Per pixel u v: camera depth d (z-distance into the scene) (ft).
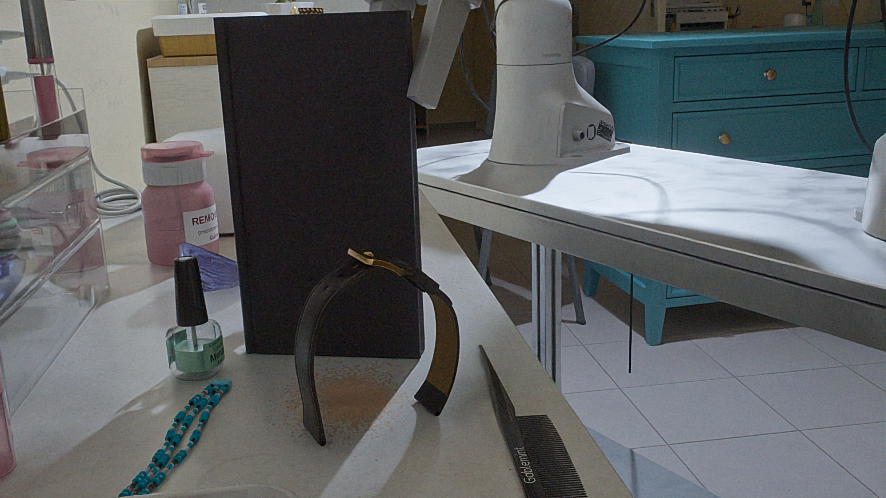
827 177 3.684
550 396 1.552
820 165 8.350
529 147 4.205
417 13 23.259
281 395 1.597
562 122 4.160
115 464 1.371
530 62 4.133
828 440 6.527
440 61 1.608
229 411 1.540
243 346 1.839
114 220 3.037
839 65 8.163
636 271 3.056
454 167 4.228
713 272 2.770
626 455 4.737
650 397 7.340
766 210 3.156
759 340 8.470
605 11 14.846
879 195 2.772
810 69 8.107
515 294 10.079
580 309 8.987
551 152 4.190
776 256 2.595
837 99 8.218
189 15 6.090
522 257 11.546
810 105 8.176
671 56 7.747
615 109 8.761
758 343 8.398
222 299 2.149
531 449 1.359
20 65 3.521
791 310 2.552
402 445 1.397
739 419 6.901
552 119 4.165
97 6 4.949
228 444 1.421
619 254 3.113
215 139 2.844
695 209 3.209
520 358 1.724
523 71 4.153
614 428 6.831
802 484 5.954
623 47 8.393
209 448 1.410
